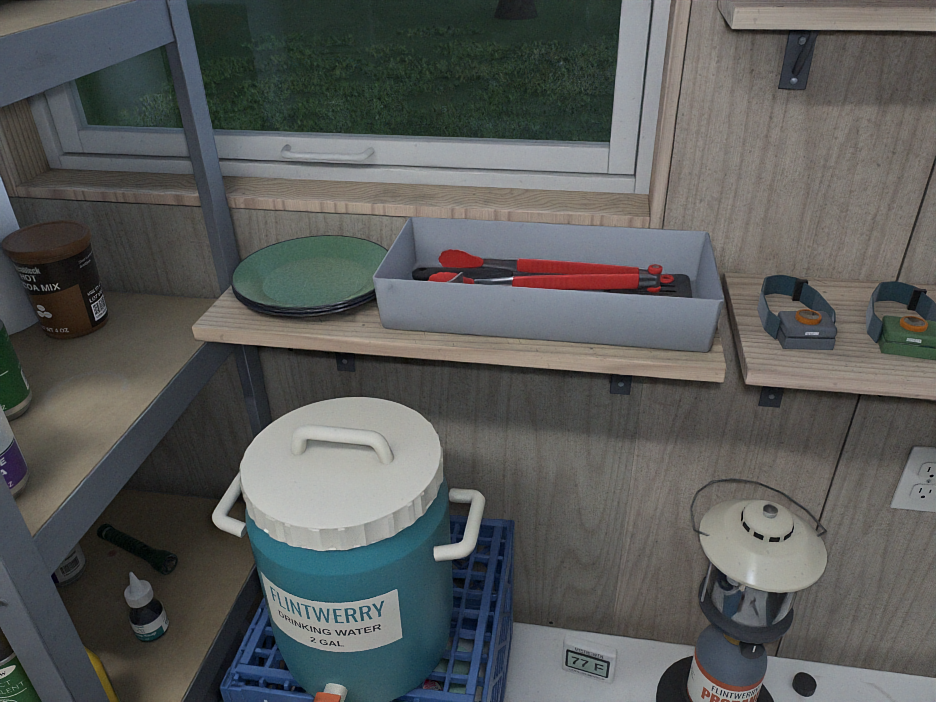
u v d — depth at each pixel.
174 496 1.300
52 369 0.918
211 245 1.021
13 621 0.687
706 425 1.058
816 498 1.093
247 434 1.222
